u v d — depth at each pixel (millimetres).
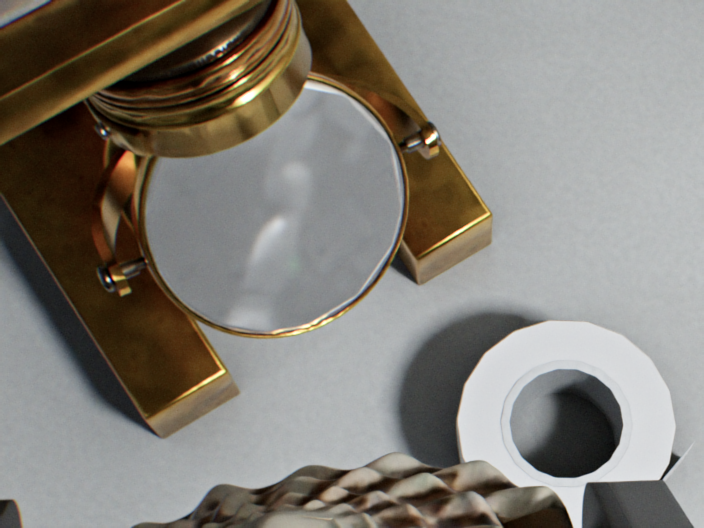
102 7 280
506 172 442
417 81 444
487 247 437
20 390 418
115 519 414
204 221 347
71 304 402
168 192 341
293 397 424
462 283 434
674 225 443
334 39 421
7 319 421
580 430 430
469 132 443
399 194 367
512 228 439
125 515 414
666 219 443
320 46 420
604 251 440
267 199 352
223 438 420
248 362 425
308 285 365
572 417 430
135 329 401
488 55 448
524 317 434
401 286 433
